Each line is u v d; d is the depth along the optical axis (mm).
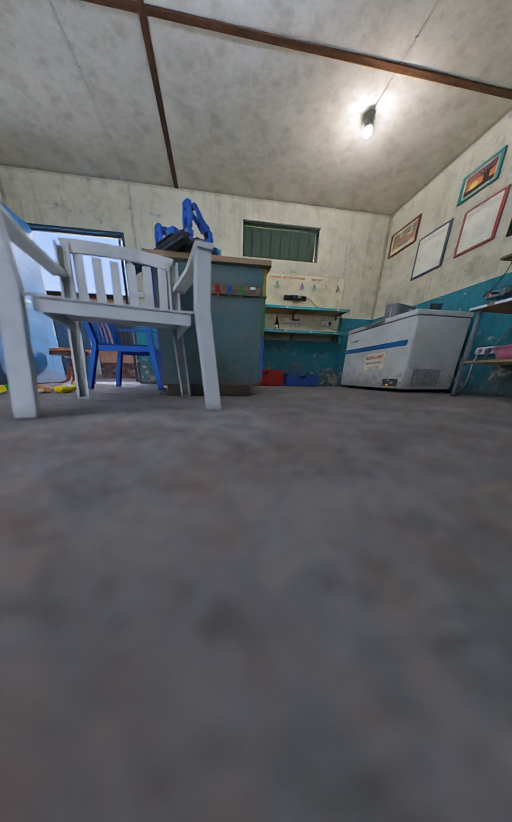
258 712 86
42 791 69
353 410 875
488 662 102
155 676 95
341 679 95
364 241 2784
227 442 429
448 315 1810
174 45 1351
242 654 103
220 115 1710
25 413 615
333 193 2418
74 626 113
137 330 2067
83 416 660
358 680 95
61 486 253
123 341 6506
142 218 2422
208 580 140
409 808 67
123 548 165
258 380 1385
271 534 182
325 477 287
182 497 234
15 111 1708
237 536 179
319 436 484
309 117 1713
